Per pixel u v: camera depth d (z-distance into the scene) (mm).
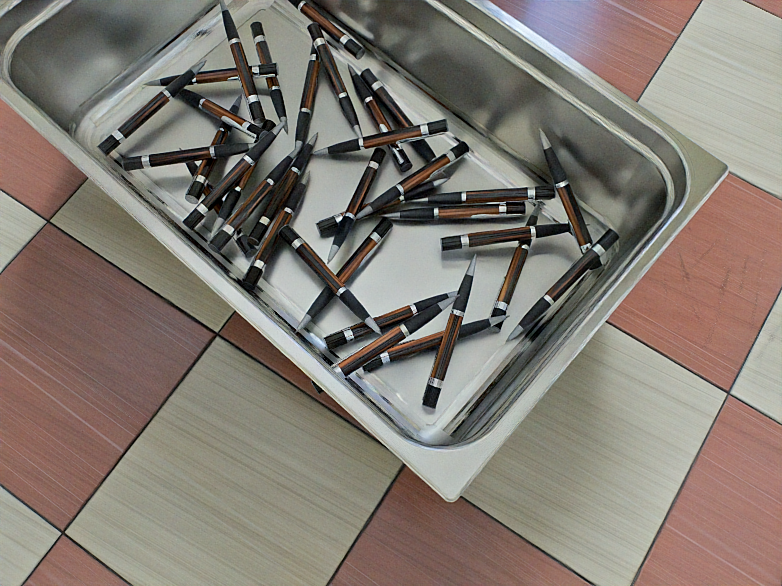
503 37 604
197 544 595
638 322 663
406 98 740
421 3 640
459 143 707
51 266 680
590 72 577
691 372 649
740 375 646
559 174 643
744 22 780
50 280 675
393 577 587
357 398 486
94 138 725
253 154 677
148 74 744
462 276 677
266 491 610
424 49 683
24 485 611
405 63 720
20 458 619
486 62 635
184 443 624
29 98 599
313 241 689
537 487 612
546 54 584
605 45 769
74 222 696
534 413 634
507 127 679
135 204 535
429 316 583
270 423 630
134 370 646
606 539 598
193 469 616
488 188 709
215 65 758
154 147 723
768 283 676
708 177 545
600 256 649
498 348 653
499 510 605
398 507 606
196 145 724
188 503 606
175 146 724
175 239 526
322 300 649
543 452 622
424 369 646
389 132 698
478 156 718
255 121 711
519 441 625
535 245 688
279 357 650
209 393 639
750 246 689
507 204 686
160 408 636
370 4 692
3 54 608
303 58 761
